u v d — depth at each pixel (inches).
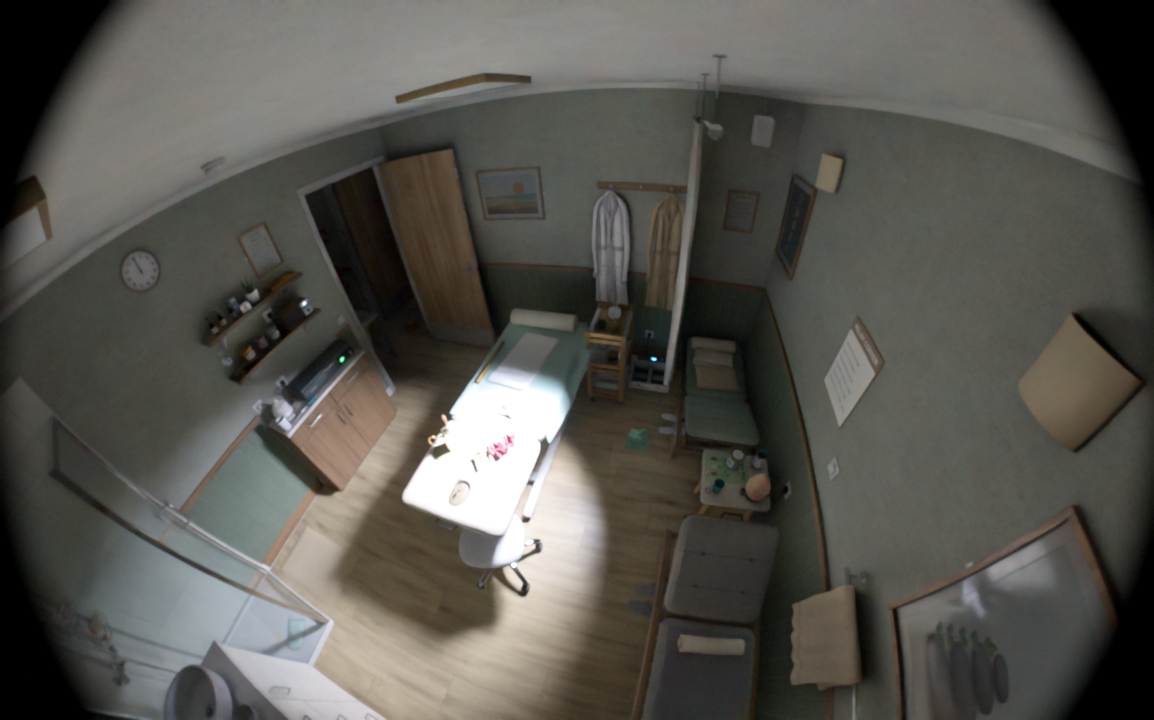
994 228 18.51
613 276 117.01
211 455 60.65
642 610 71.91
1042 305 13.87
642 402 121.75
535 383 96.95
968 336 22.88
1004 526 15.31
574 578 79.16
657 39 22.92
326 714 38.27
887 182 36.52
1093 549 6.89
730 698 45.97
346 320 104.28
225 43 6.23
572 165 95.48
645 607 72.38
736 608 56.90
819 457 54.55
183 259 48.67
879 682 22.83
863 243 44.86
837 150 51.53
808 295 68.41
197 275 52.95
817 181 56.30
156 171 17.52
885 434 36.16
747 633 54.74
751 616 55.91
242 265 64.40
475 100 86.00
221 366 62.76
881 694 21.65
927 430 28.06
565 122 86.65
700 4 12.78
